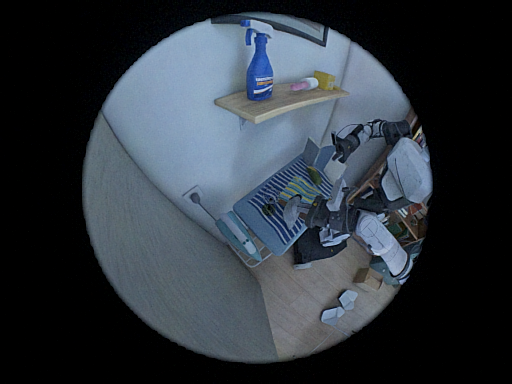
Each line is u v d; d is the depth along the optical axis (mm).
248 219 650
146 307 56
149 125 240
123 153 195
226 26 157
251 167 736
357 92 709
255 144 623
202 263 309
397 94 421
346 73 660
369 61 424
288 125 705
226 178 641
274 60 333
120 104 143
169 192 432
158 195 336
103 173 99
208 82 274
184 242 304
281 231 615
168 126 286
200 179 517
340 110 962
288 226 580
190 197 523
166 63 159
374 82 523
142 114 206
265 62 224
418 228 585
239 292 365
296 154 1088
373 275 891
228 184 686
